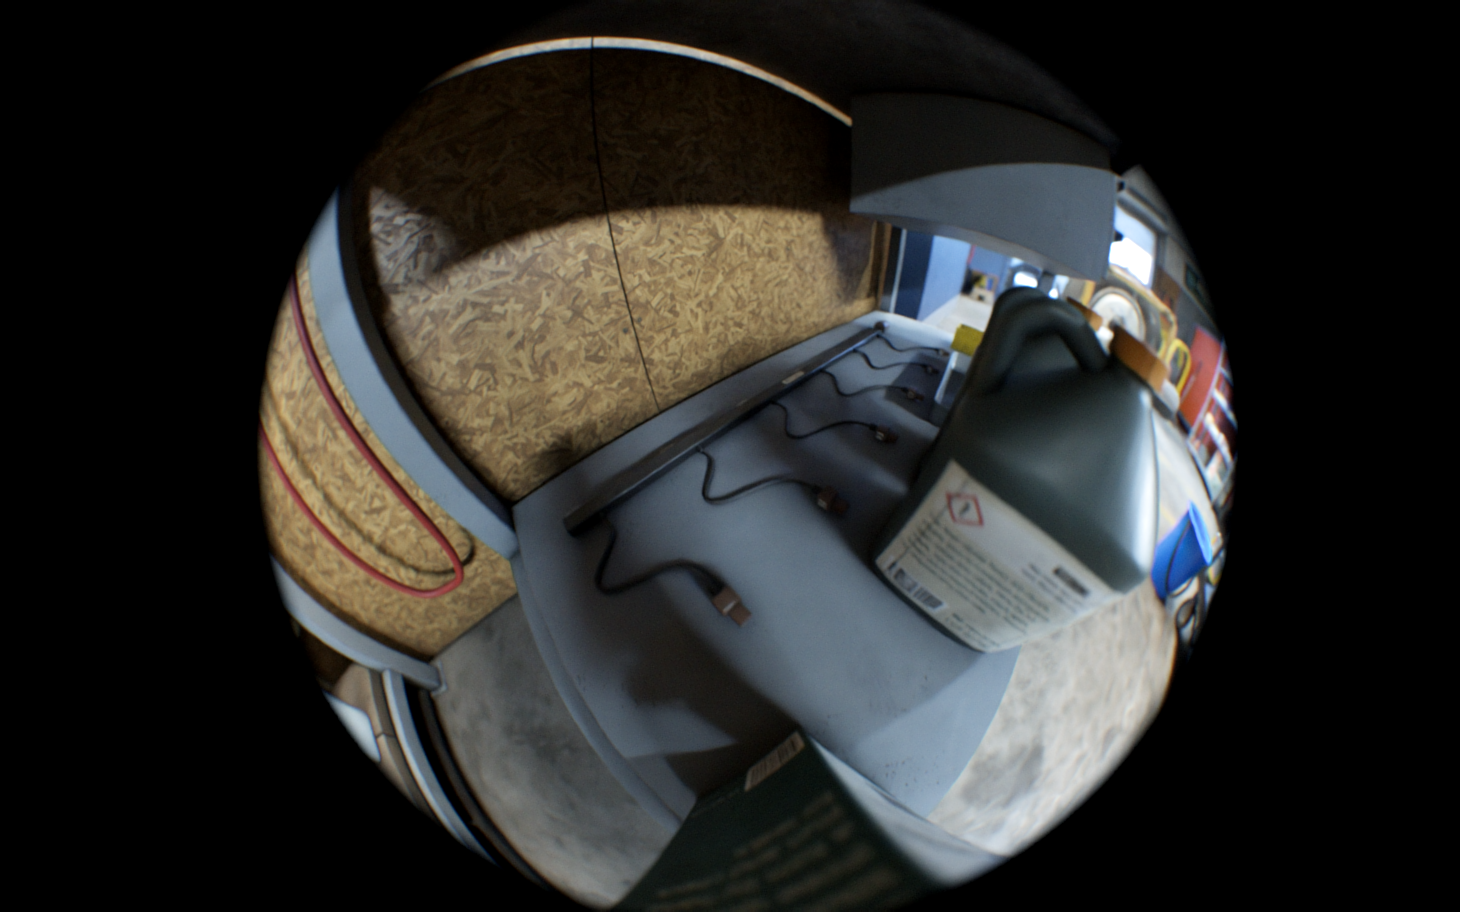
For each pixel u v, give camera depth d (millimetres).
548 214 204
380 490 156
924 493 165
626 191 250
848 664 188
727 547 285
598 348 358
